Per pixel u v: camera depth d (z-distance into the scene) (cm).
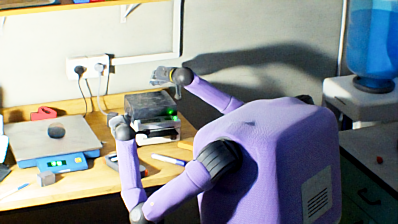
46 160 289.7
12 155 300.6
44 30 319.5
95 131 321.8
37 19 316.6
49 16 318.0
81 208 357.7
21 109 326.5
